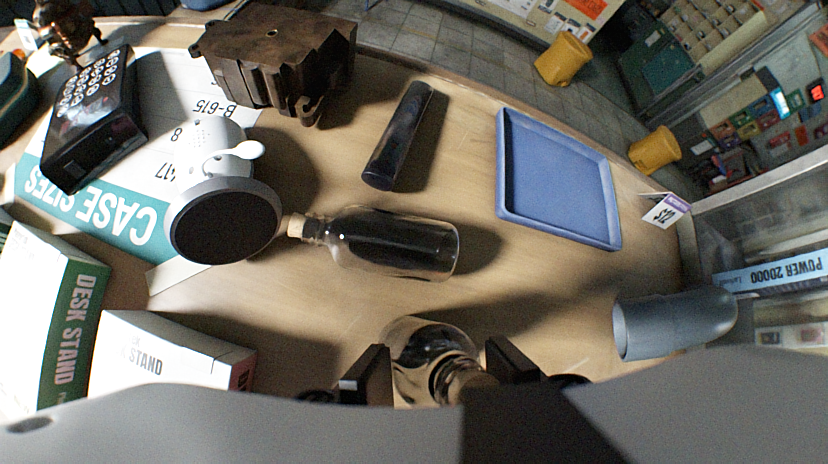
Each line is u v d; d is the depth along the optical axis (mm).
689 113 1802
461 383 63
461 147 216
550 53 1717
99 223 125
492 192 208
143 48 180
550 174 228
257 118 183
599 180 248
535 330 176
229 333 132
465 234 189
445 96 233
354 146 193
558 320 183
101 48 166
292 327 143
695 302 129
